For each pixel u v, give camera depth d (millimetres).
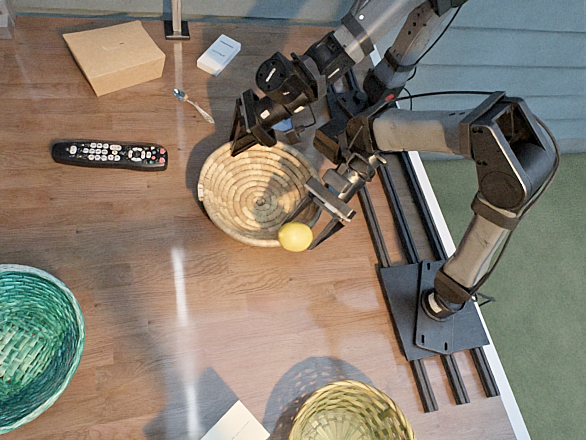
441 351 813
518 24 1443
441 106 1786
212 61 1051
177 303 789
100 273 785
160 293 791
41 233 796
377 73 907
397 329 829
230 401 733
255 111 804
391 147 673
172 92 1008
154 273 805
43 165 858
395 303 850
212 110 1008
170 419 702
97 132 918
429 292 838
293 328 812
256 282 838
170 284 802
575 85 1834
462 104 1804
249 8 1190
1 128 876
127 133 932
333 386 691
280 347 791
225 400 732
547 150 553
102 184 865
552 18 1453
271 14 1220
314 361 792
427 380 799
